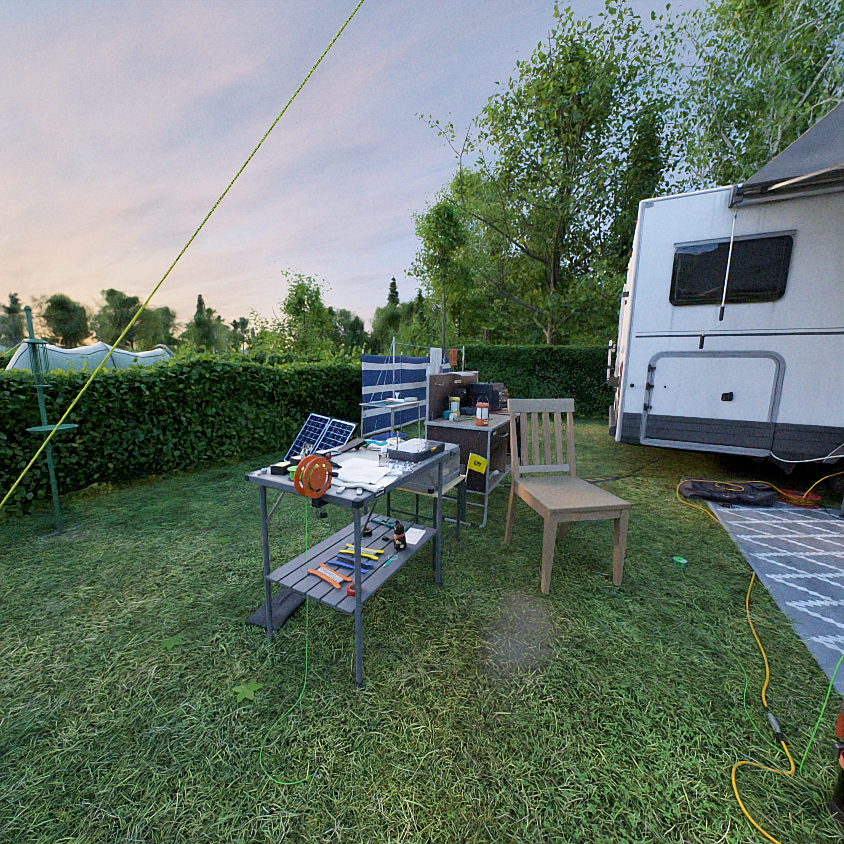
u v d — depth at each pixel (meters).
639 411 3.493
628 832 0.896
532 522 2.588
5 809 0.908
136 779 0.993
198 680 1.292
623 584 1.892
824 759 1.053
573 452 2.251
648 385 3.403
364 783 0.986
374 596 1.781
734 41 7.786
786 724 1.172
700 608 1.726
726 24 7.748
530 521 2.649
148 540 2.283
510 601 1.757
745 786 0.993
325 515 1.226
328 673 1.337
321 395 4.918
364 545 1.682
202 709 1.194
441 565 2.061
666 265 3.248
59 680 1.289
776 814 0.937
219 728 1.133
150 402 3.005
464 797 0.963
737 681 1.331
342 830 0.889
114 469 2.911
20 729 1.109
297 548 2.224
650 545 2.317
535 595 1.805
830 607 1.740
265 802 0.944
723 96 7.891
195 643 1.470
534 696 1.258
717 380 3.177
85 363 2.758
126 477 2.988
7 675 1.303
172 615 1.628
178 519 2.589
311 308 16.606
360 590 1.226
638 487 3.428
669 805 0.952
